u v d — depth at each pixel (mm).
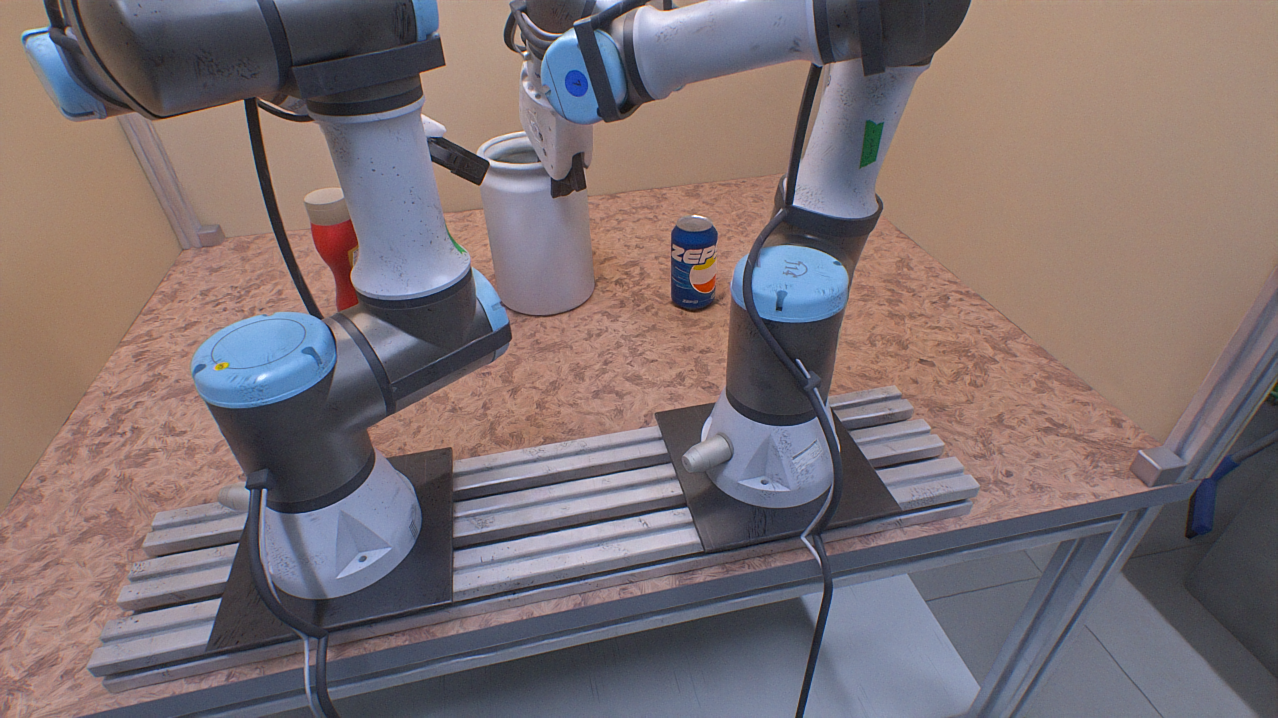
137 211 1022
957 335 878
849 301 952
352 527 532
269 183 469
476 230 1169
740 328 535
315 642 551
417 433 762
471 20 1057
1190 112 632
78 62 465
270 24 365
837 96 532
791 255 543
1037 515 650
